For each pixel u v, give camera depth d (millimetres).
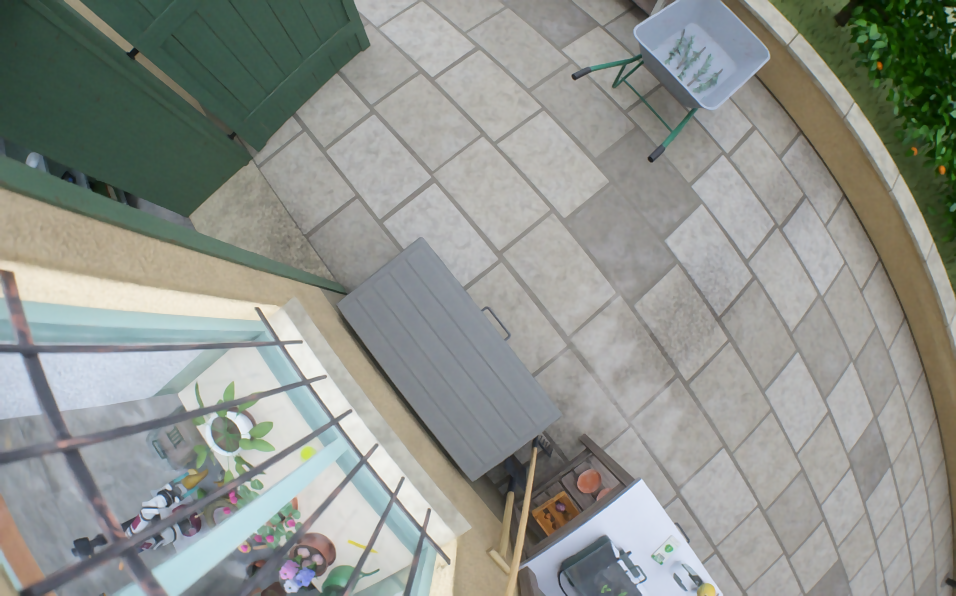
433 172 2490
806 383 1947
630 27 2454
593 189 2344
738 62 1955
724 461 1983
